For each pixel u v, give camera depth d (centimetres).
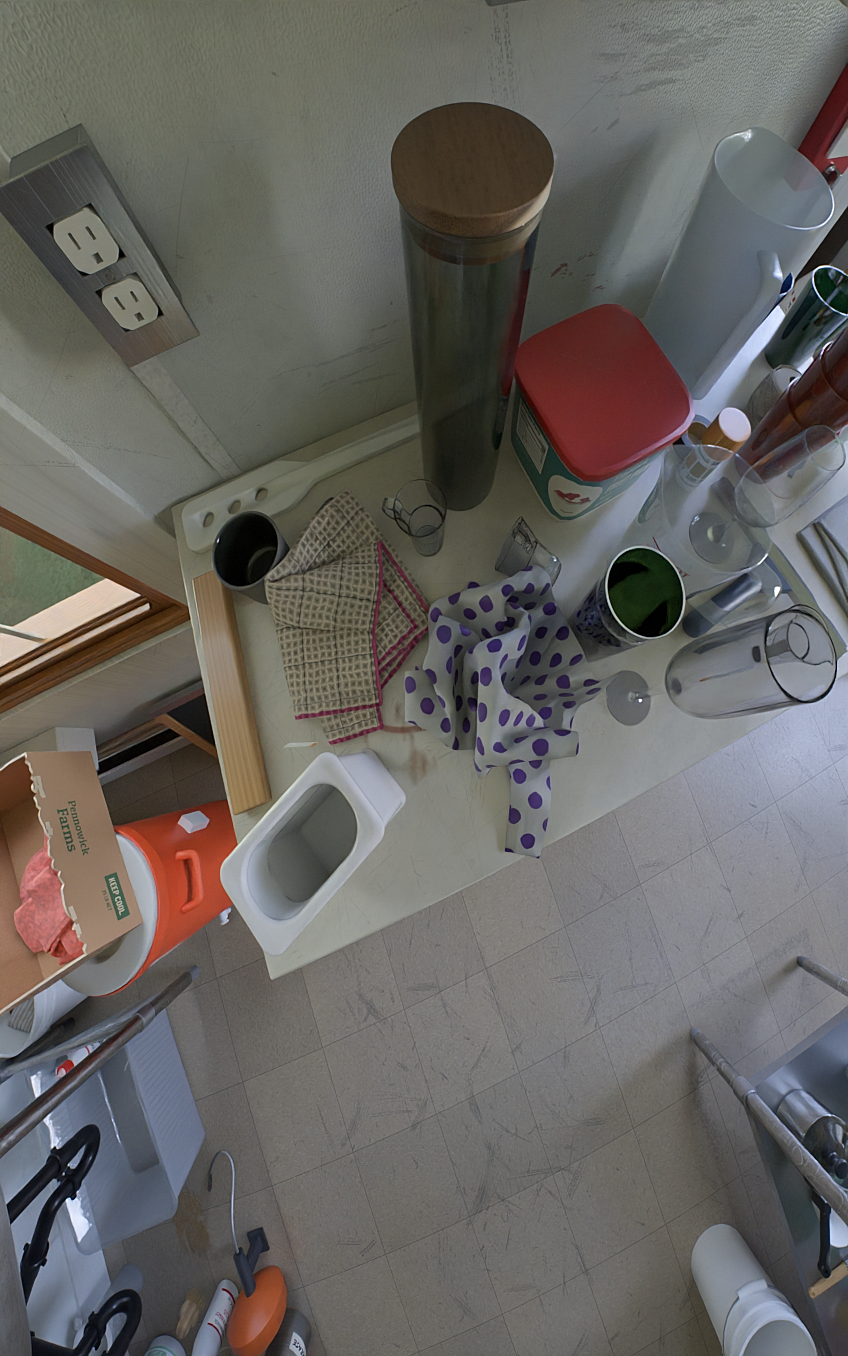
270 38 19.1
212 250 27.1
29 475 33.3
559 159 30.8
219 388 36.7
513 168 18.9
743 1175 98.9
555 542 44.4
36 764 63.0
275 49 19.6
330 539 41.2
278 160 24.2
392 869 38.0
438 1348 91.3
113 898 65.9
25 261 22.3
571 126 28.8
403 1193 100.1
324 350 38.1
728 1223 96.3
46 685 67.2
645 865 116.7
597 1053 106.8
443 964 112.1
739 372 49.1
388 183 28.1
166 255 26.0
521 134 19.5
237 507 45.7
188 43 17.9
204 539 44.0
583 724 40.5
